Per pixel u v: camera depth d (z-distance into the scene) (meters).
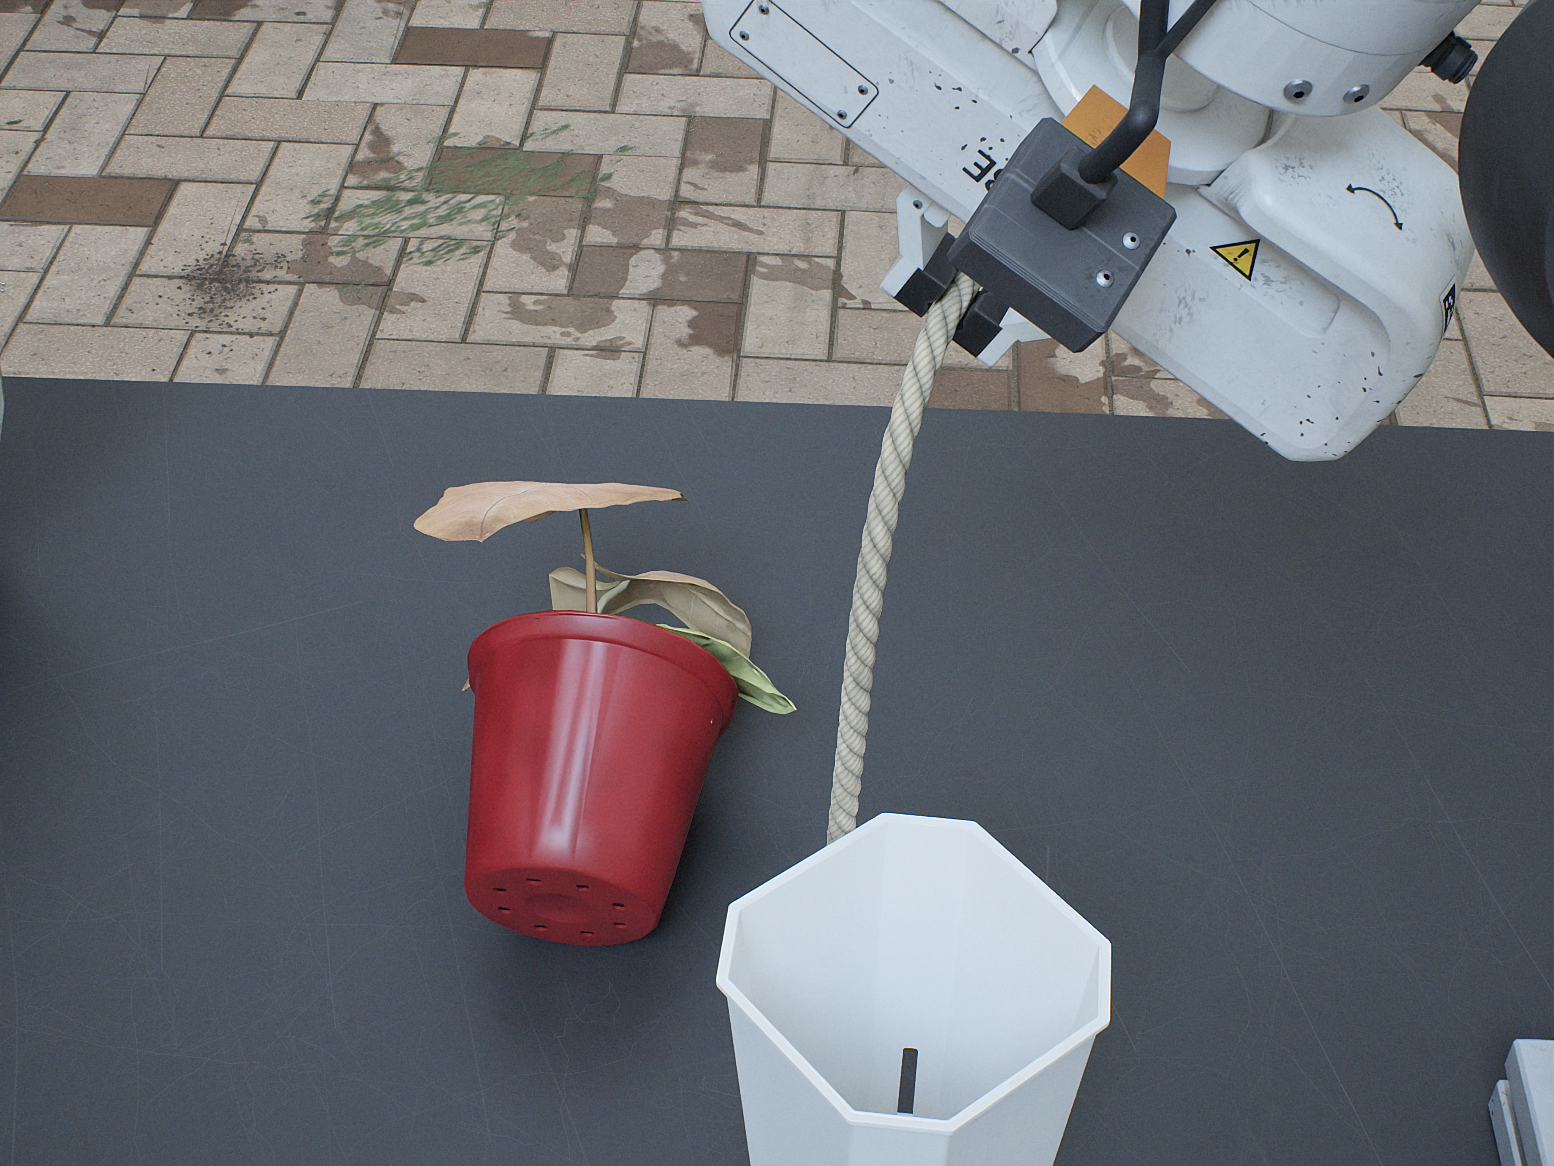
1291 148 0.510
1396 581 0.979
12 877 0.845
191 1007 0.801
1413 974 0.817
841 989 0.713
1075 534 1.000
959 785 0.886
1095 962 0.647
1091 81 0.505
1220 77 0.463
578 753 0.780
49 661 0.933
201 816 0.869
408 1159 0.755
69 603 0.959
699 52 3.167
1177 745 0.903
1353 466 1.039
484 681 0.816
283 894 0.840
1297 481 1.030
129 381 1.078
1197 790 0.885
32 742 0.898
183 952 0.819
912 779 0.888
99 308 2.690
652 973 0.815
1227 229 0.526
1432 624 0.959
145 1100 0.771
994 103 0.528
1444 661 0.941
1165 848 0.862
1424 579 0.980
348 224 2.829
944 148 0.543
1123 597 0.969
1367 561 0.989
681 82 3.105
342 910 0.835
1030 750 0.901
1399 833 0.869
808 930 0.683
